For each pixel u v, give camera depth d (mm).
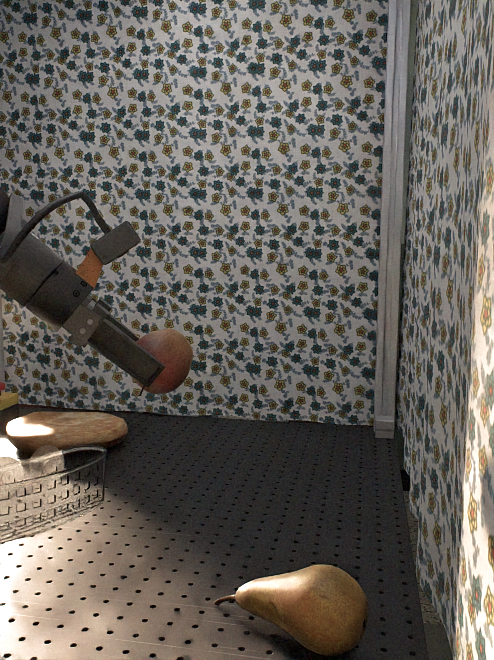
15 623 626
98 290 1423
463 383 529
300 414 1378
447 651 1804
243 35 1300
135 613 643
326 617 549
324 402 1355
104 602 667
